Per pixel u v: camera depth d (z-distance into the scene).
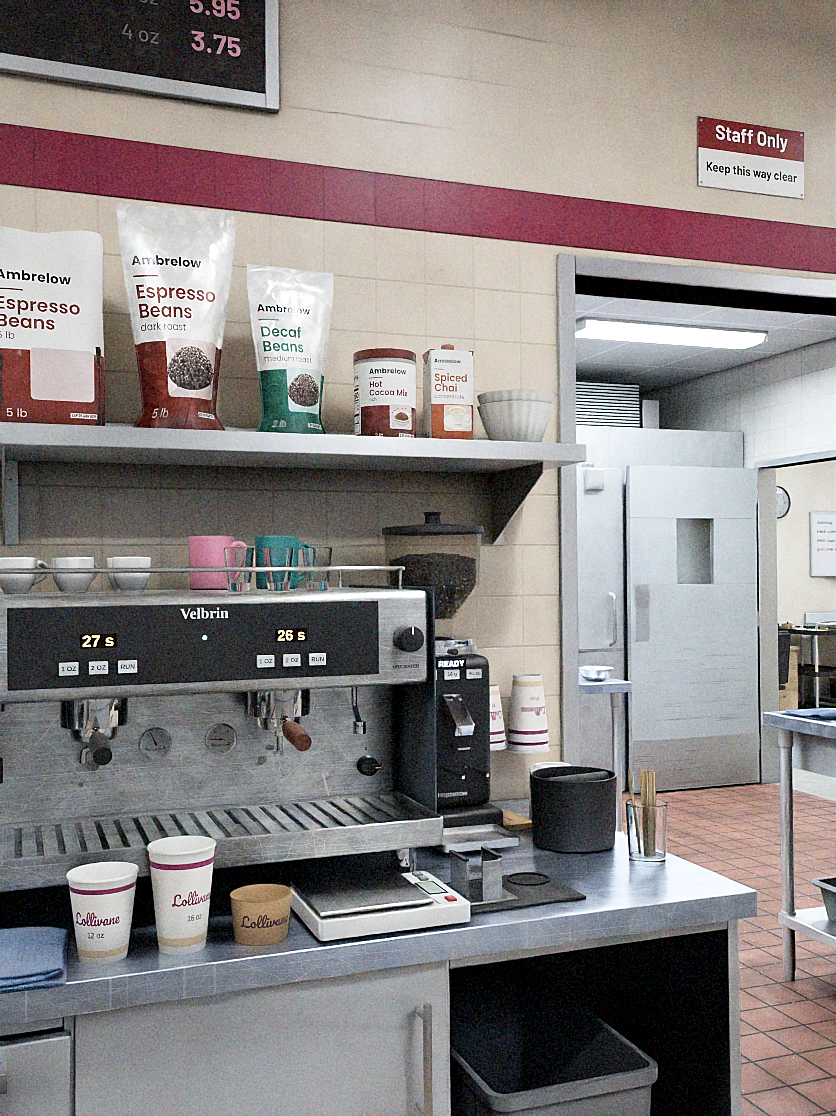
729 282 2.554
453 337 2.324
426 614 1.735
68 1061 1.357
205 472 2.138
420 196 2.298
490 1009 2.176
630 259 2.476
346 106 2.245
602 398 7.313
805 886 4.821
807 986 3.675
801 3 2.644
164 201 2.114
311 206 2.216
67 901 1.664
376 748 1.876
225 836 1.592
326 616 1.673
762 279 2.587
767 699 7.134
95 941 1.390
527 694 2.270
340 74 2.241
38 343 1.849
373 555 2.257
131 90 2.089
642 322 5.970
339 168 2.237
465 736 2.048
